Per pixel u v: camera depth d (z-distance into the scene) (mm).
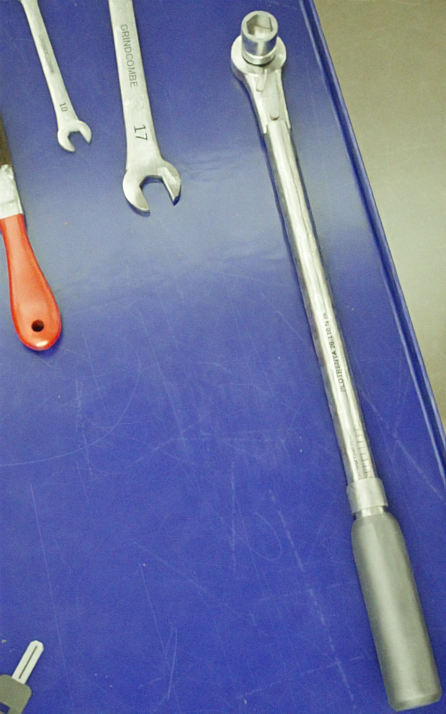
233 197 992
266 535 920
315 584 911
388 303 969
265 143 994
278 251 980
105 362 955
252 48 982
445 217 1910
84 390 949
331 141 1005
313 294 948
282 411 945
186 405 946
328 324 940
